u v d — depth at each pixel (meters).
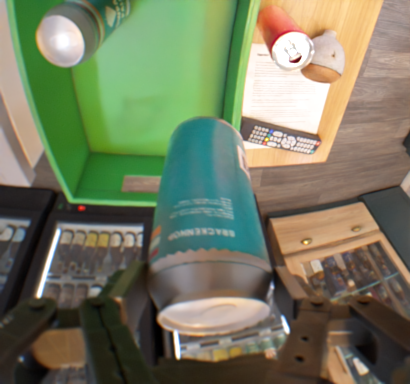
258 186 1.719
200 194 0.115
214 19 0.364
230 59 0.388
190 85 0.392
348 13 0.467
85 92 0.305
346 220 2.013
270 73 0.454
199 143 0.154
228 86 0.387
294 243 1.670
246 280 0.087
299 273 1.445
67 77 0.269
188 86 0.391
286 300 0.087
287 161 0.577
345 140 1.863
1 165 0.205
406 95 1.921
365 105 1.776
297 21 0.432
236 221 0.111
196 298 0.069
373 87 1.728
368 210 2.191
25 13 0.163
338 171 2.016
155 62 0.348
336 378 0.839
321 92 0.523
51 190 0.983
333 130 0.591
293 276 0.101
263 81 0.456
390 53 1.653
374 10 0.487
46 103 0.213
